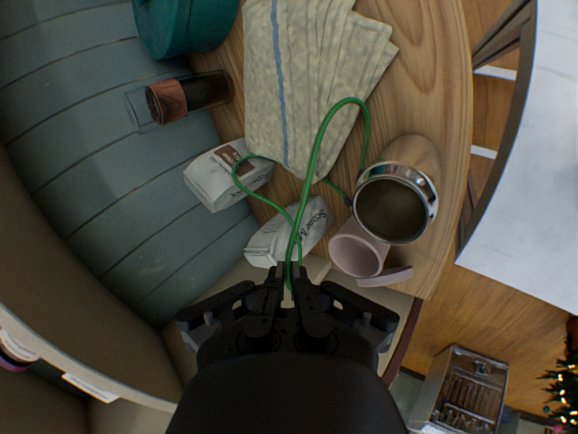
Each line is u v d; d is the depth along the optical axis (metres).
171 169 0.335
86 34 0.128
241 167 0.294
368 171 0.120
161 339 0.335
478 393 0.877
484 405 0.770
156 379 0.197
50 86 0.124
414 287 0.284
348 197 0.275
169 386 0.209
